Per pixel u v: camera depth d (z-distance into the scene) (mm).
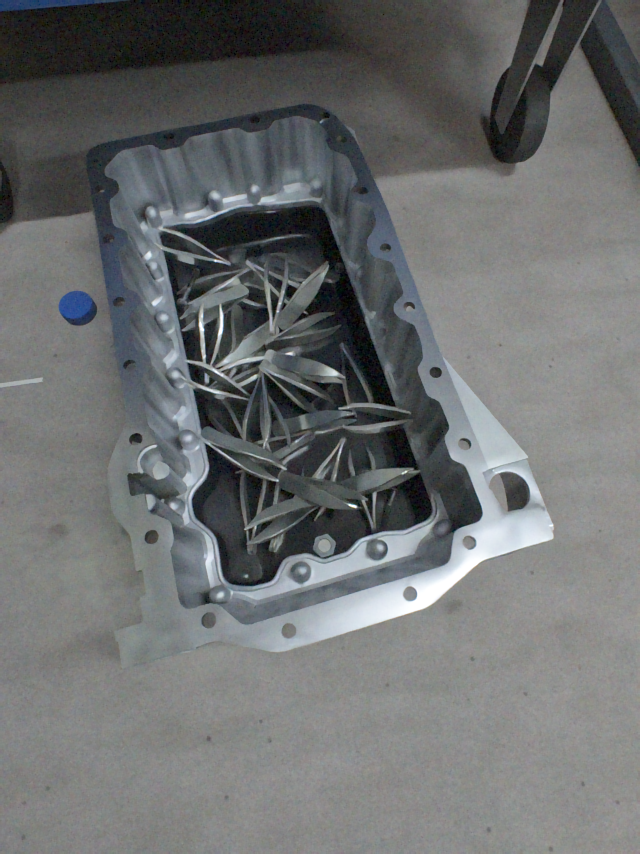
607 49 594
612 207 553
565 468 454
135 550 305
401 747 378
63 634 399
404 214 544
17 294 500
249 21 638
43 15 633
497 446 335
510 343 494
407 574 313
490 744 380
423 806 366
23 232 524
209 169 458
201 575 362
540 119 499
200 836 357
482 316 504
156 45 620
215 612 293
